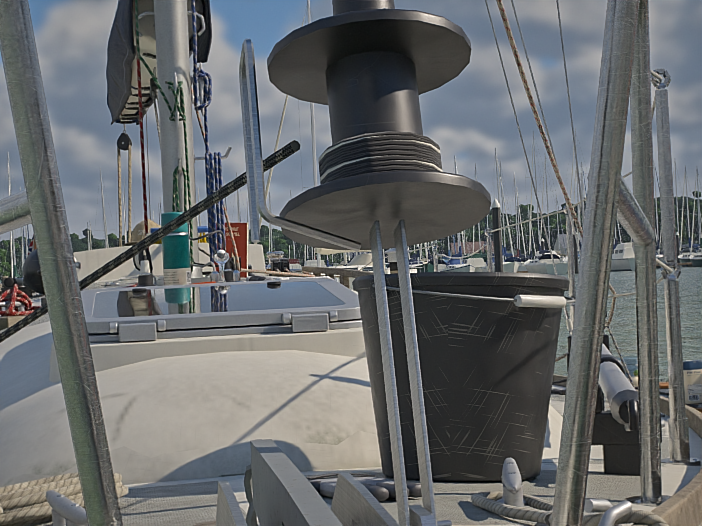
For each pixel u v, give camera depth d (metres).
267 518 0.827
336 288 2.631
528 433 1.785
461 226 0.931
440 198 0.871
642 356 1.609
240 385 2.102
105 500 1.017
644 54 1.588
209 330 2.292
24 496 1.566
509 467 1.424
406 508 0.834
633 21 1.047
